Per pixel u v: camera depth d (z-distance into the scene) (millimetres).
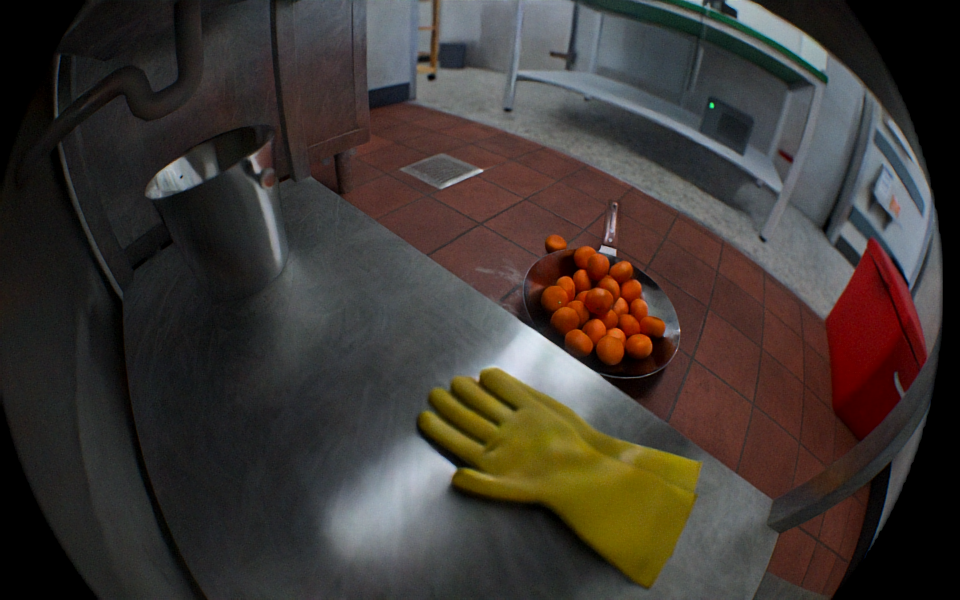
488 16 2380
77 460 100
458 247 790
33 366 76
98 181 319
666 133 1884
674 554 205
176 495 203
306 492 247
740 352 603
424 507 253
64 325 170
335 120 743
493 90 2063
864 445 97
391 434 301
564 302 601
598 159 1274
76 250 248
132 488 179
